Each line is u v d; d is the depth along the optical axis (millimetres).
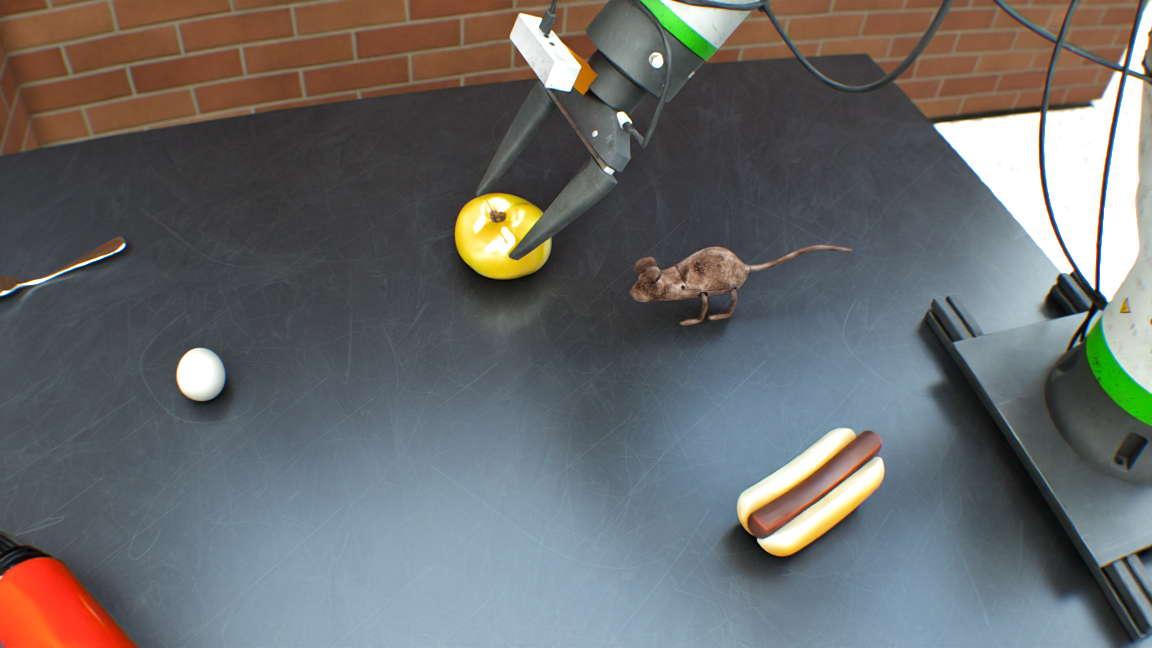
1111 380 674
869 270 913
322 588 629
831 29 2129
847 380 806
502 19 1831
